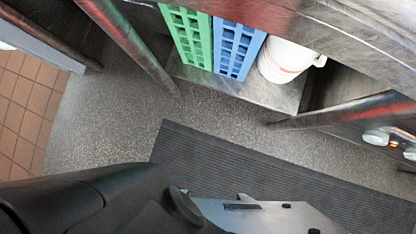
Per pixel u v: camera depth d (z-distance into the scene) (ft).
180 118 3.145
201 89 3.167
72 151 3.196
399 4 0.226
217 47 1.659
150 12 2.237
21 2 1.736
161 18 2.311
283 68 1.831
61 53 2.640
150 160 3.107
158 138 3.126
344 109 1.096
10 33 1.745
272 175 2.980
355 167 2.922
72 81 3.307
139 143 3.145
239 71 2.118
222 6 0.421
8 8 1.357
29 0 1.824
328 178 2.925
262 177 2.990
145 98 3.203
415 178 2.403
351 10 0.296
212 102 3.141
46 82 3.343
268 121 3.071
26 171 3.217
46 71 3.364
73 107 3.263
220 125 3.104
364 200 2.847
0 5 1.267
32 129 3.280
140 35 3.306
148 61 1.593
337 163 2.948
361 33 0.319
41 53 2.285
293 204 0.446
